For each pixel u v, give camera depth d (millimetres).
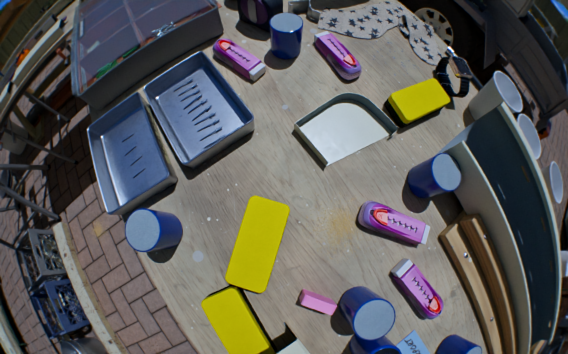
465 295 258
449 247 264
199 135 305
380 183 295
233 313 235
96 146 287
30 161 1239
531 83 701
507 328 205
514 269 198
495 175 270
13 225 1115
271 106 319
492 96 255
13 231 1104
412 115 286
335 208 288
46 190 1186
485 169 278
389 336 250
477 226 235
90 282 1067
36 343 868
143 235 221
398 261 273
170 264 272
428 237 279
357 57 340
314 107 318
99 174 268
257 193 292
